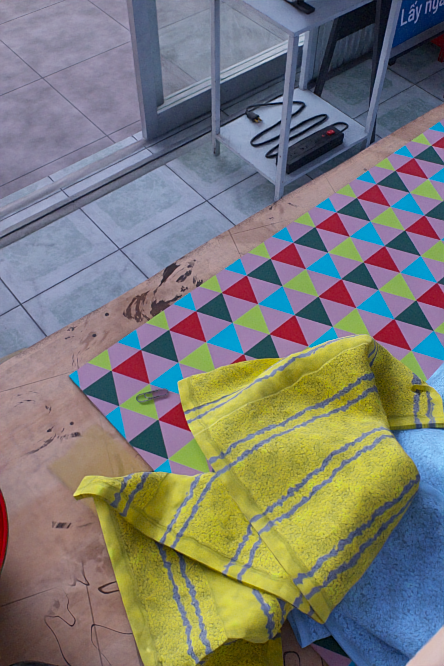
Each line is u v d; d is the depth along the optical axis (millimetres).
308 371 481
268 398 474
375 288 569
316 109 1982
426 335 540
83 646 404
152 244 1762
